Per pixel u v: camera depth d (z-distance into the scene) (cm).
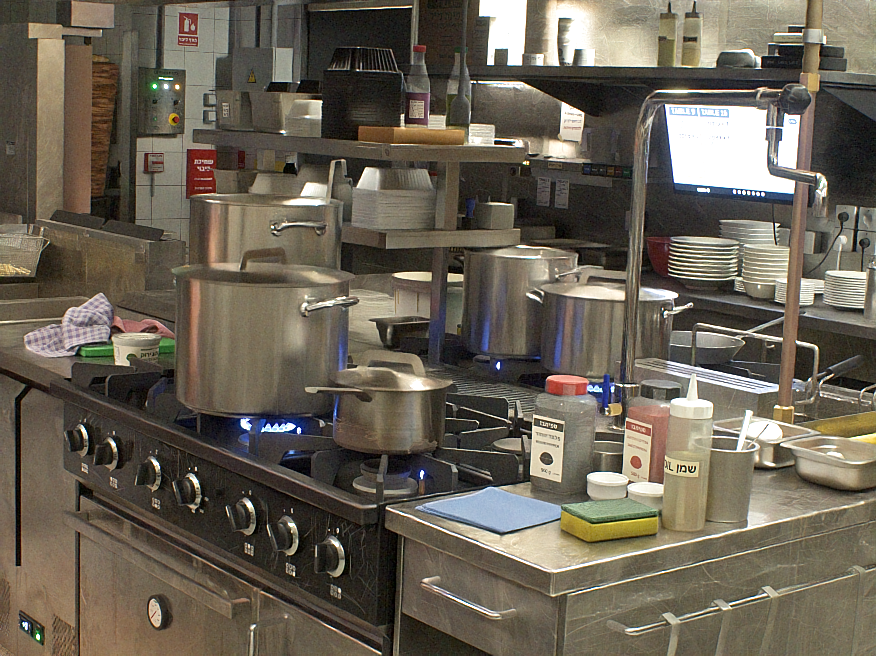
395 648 244.4
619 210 657.1
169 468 295.6
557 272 357.3
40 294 495.5
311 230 329.3
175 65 878.6
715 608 224.6
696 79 547.4
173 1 676.1
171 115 871.7
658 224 639.4
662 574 223.2
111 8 611.3
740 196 546.1
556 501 245.9
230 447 273.8
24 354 365.6
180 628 302.6
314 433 282.6
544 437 251.3
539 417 251.7
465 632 229.6
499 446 283.4
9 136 601.2
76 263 472.1
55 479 356.3
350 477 271.0
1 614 396.6
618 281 571.9
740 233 567.7
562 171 626.8
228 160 910.6
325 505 246.3
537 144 696.2
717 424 283.3
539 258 354.7
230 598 285.8
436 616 235.1
